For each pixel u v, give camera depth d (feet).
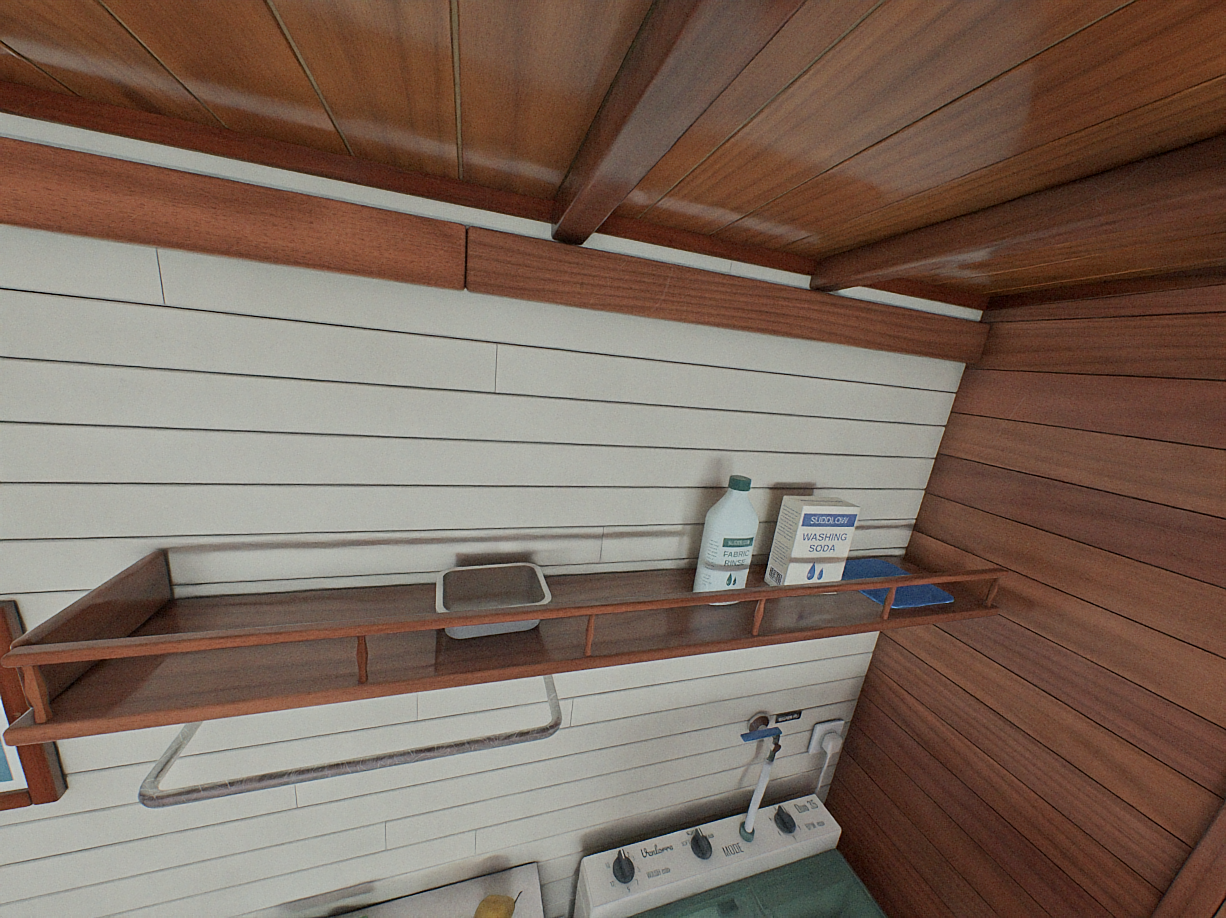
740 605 2.113
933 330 2.408
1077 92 0.901
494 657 1.580
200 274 1.475
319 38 0.942
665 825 3.059
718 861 2.710
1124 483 2.010
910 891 2.901
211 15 0.904
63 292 1.388
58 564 1.584
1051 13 0.733
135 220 1.333
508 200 1.663
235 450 1.650
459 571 1.889
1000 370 2.491
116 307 1.435
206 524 1.689
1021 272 2.051
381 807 2.302
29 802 1.730
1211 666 1.763
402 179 1.546
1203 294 1.807
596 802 2.782
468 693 2.265
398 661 1.512
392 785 2.285
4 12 0.948
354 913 2.415
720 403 2.226
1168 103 0.910
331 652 1.521
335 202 1.467
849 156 1.224
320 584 1.883
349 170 1.495
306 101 1.182
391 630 1.367
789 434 2.415
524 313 1.820
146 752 1.865
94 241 1.376
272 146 1.418
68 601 1.626
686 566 2.459
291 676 1.398
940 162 1.200
